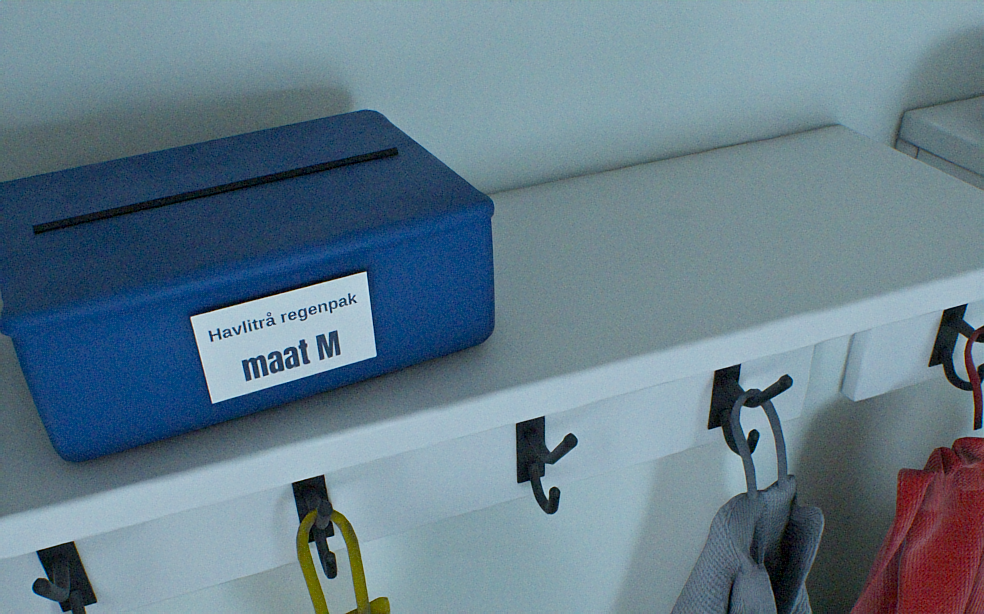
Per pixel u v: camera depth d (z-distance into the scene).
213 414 0.385
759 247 0.502
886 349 0.759
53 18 0.451
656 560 0.836
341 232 0.372
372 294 0.384
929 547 0.810
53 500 0.364
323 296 0.373
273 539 0.646
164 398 0.370
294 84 0.507
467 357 0.430
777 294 0.461
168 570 0.629
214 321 0.358
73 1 0.450
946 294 0.471
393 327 0.397
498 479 0.688
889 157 0.591
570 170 0.593
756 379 0.725
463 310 0.413
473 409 0.406
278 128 0.473
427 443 0.407
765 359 0.717
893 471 0.887
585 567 0.808
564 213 0.550
